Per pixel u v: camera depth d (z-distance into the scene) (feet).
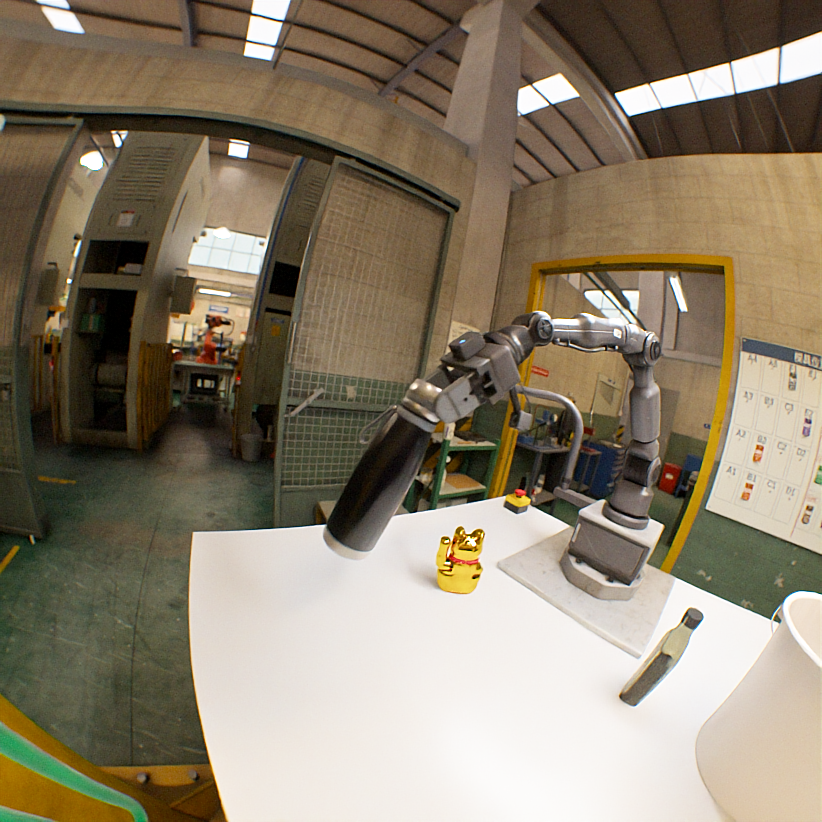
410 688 1.063
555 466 10.748
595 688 1.015
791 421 2.227
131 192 5.243
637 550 1.698
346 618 1.467
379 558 2.138
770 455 2.551
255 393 10.295
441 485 6.925
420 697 1.015
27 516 2.030
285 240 9.417
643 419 1.707
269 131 3.551
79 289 5.217
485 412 8.140
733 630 1.095
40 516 2.382
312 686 0.959
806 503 1.792
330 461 6.187
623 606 1.664
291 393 5.399
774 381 2.521
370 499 1.086
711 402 13.487
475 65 6.277
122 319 8.416
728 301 3.181
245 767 0.428
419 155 5.480
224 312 33.761
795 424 2.154
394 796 0.469
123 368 8.103
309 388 5.401
